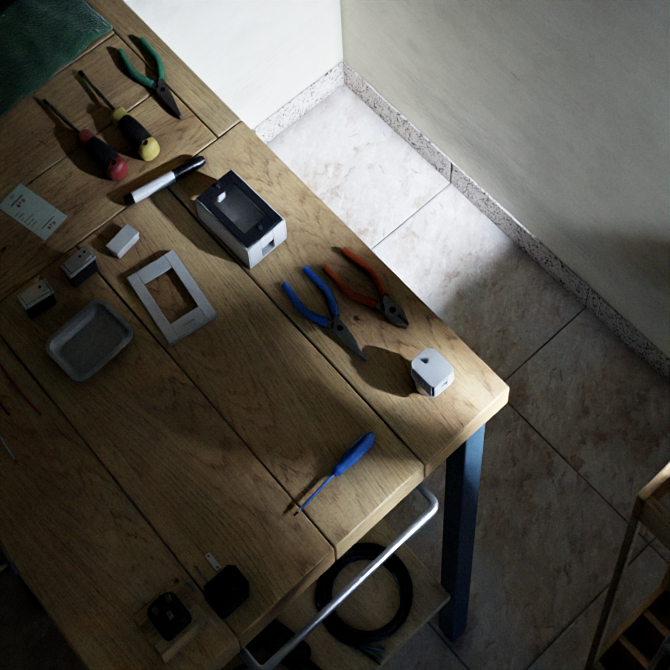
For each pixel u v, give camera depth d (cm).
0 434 181.8
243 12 282.5
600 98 243.7
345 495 174.8
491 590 260.0
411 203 306.5
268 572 170.1
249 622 167.0
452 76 282.0
